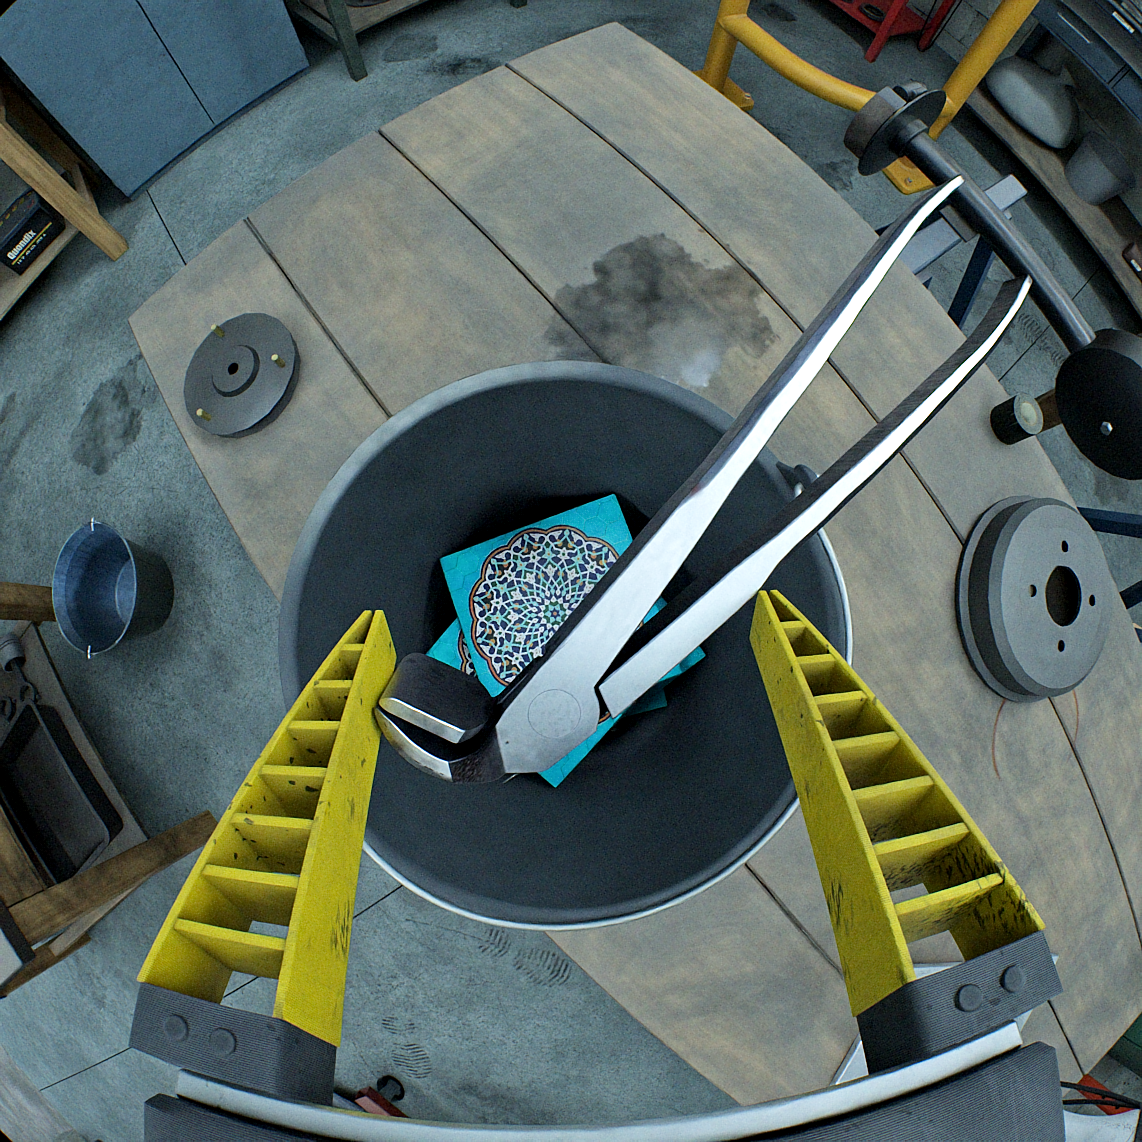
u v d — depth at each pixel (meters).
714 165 0.615
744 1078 0.527
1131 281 1.389
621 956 0.539
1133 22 0.650
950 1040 0.054
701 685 0.515
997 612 0.522
